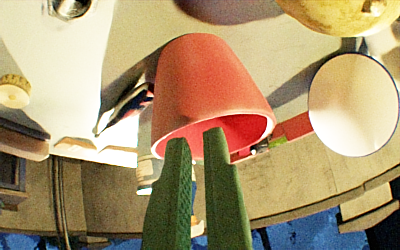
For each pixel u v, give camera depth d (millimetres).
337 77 235
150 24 165
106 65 197
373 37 201
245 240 57
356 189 781
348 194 800
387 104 187
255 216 1064
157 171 483
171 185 88
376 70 193
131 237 1535
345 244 8850
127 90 247
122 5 138
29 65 156
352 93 218
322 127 271
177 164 100
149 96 216
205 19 172
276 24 188
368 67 200
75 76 197
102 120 299
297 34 205
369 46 217
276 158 1081
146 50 193
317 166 944
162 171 99
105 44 171
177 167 98
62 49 157
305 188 953
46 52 152
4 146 212
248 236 59
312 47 230
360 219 713
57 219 1765
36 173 1768
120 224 1674
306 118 434
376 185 719
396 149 699
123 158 472
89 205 2045
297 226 10621
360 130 219
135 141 403
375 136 207
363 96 207
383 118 194
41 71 171
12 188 610
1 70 141
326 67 252
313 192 923
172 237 66
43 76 178
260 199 1075
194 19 170
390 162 708
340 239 9452
